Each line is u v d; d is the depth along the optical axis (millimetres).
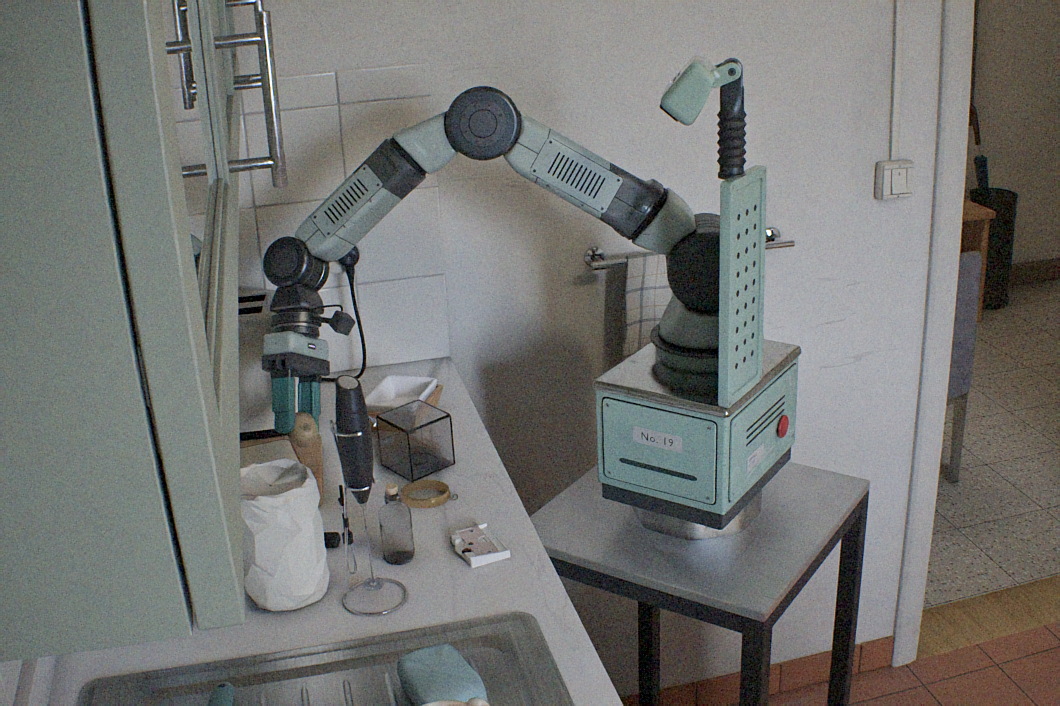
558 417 2115
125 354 360
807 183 2078
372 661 1209
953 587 2840
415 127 1512
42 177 333
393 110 1831
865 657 2531
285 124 1793
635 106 1941
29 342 350
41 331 350
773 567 1561
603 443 1620
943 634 2653
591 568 1605
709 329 1571
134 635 396
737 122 1374
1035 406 3806
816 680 2515
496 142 1508
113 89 332
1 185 331
